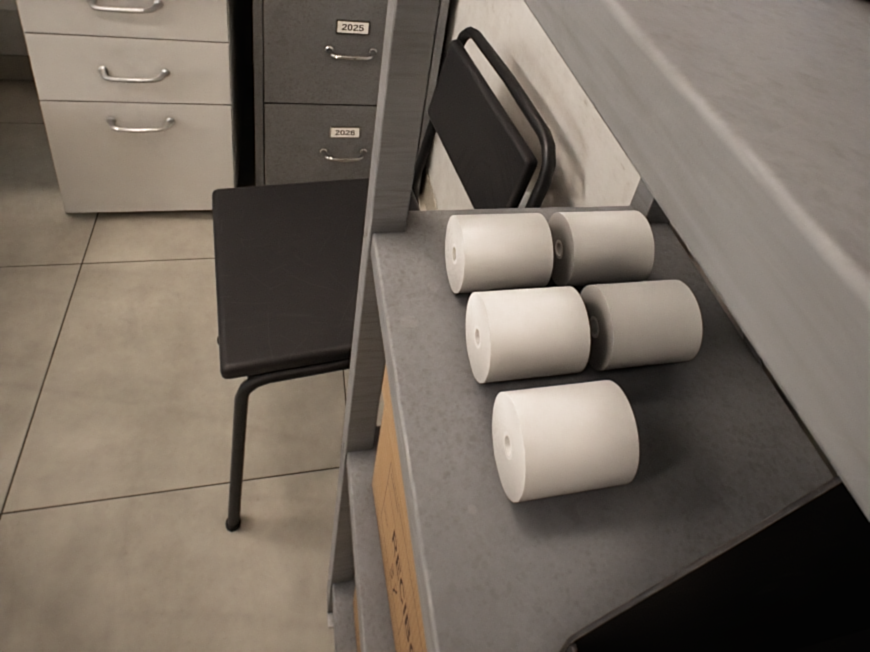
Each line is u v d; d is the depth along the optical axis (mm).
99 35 1456
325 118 1792
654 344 526
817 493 258
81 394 1355
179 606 1096
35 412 1308
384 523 736
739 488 489
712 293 655
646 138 163
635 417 522
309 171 1882
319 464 1329
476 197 1084
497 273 565
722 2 198
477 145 1095
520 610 397
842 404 106
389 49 527
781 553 288
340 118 1804
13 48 2106
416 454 464
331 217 1256
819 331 110
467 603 395
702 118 141
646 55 163
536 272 576
